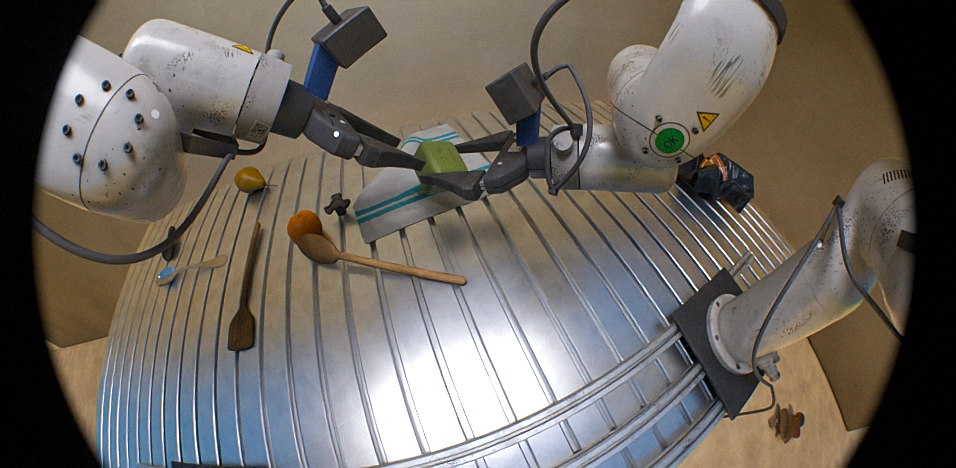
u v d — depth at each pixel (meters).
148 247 0.347
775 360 0.173
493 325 0.295
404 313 0.303
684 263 0.343
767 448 0.474
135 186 0.052
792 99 0.687
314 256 0.334
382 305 0.318
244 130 0.137
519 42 0.650
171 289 0.288
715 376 0.204
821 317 0.097
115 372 0.147
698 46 0.082
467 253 0.361
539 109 0.246
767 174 1.024
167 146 0.065
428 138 0.554
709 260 0.345
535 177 0.283
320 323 0.288
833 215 0.093
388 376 0.252
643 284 0.324
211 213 0.419
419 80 0.657
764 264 0.331
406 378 0.253
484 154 0.519
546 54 0.704
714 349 0.223
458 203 0.422
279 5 0.352
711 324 0.240
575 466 0.174
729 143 1.254
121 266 0.508
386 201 0.426
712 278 0.294
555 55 0.714
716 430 0.638
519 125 0.251
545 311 0.305
